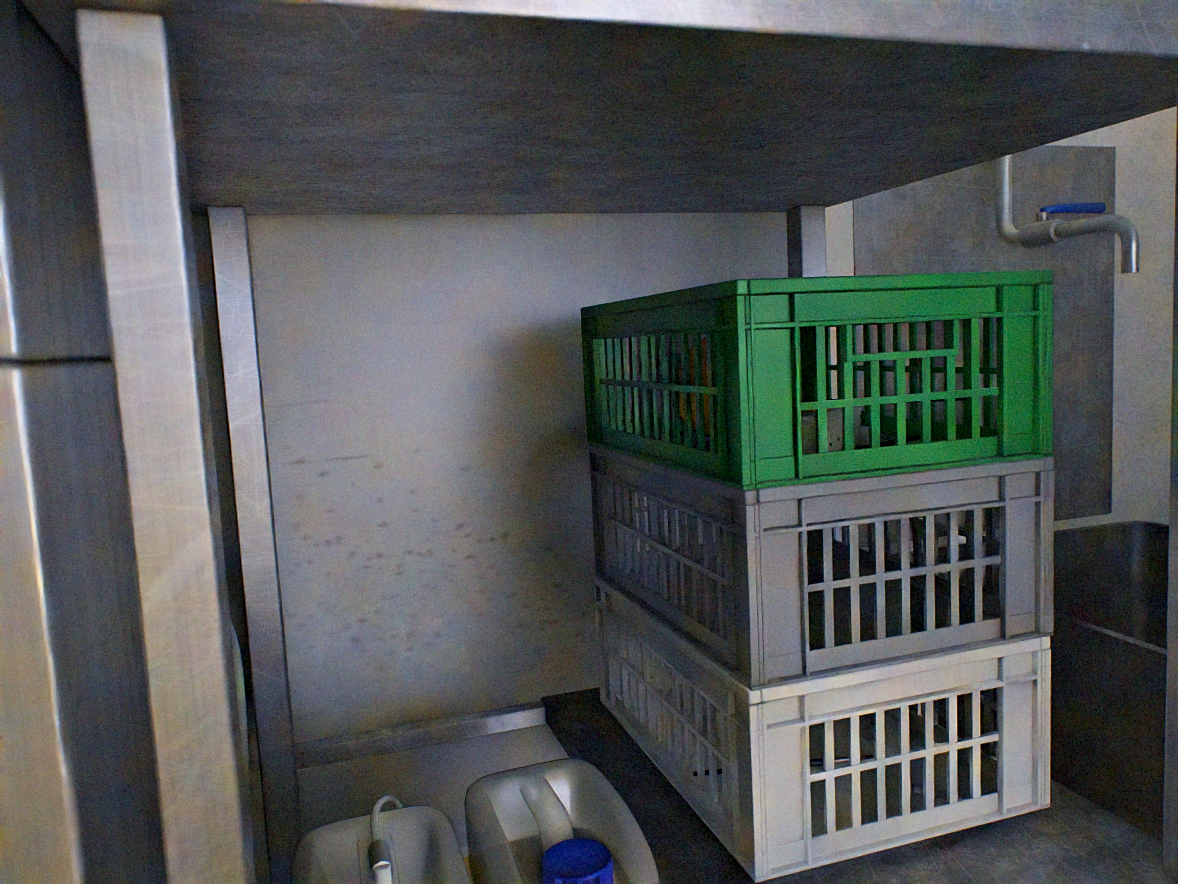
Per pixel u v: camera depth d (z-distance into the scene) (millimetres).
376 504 1131
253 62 492
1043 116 720
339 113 604
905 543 735
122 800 477
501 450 1175
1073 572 1405
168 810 444
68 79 492
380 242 1105
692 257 1235
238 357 956
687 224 1228
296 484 1099
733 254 1254
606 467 1021
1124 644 917
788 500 698
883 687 742
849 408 708
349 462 1117
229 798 453
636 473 927
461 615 1178
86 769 415
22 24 413
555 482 1202
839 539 1347
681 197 1040
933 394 730
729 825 768
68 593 410
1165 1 567
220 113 589
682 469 786
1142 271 1484
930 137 779
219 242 941
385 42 471
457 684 1184
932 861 744
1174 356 669
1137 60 576
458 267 1138
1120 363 1487
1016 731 790
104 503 492
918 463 733
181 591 438
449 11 434
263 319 1072
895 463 726
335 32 452
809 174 931
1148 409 1514
